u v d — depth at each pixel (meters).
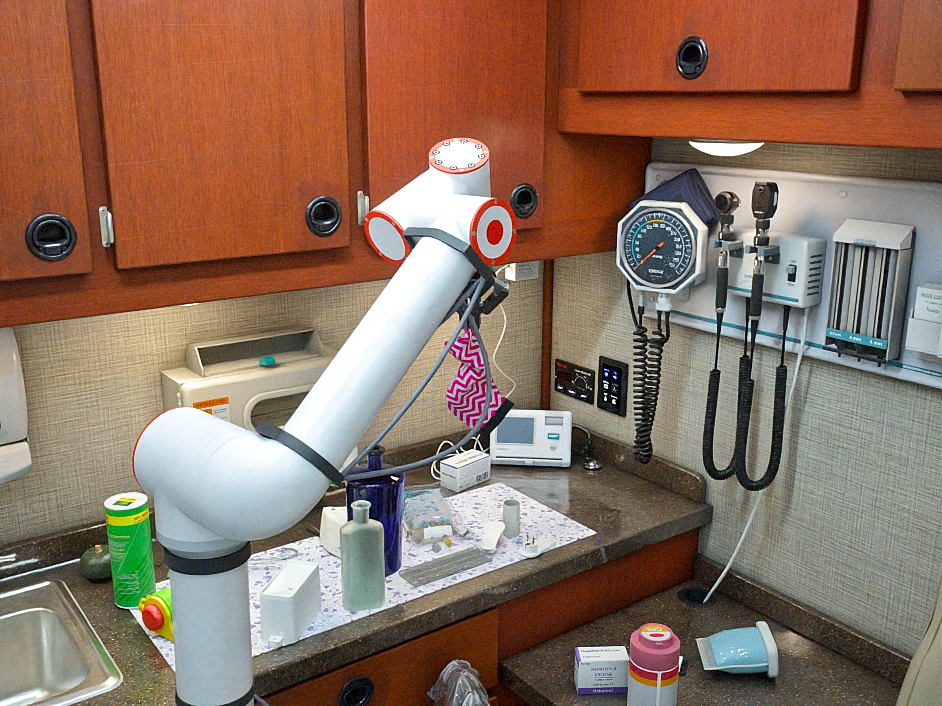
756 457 1.842
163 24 1.293
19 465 1.513
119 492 1.744
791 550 1.808
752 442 1.844
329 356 1.840
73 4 1.240
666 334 1.837
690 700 1.598
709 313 1.856
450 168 1.203
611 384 2.130
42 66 1.216
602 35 1.616
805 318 1.651
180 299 1.412
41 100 1.223
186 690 1.117
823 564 1.753
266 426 1.023
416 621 1.531
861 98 1.275
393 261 1.200
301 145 1.452
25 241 1.248
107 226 1.309
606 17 1.602
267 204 1.440
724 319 1.828
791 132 1.371
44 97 1.225
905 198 1.497
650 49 1.535
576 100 1.721
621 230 1.820
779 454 1.725
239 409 1.720
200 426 1.056
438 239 1.085
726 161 1.791
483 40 1.610
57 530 1.691
